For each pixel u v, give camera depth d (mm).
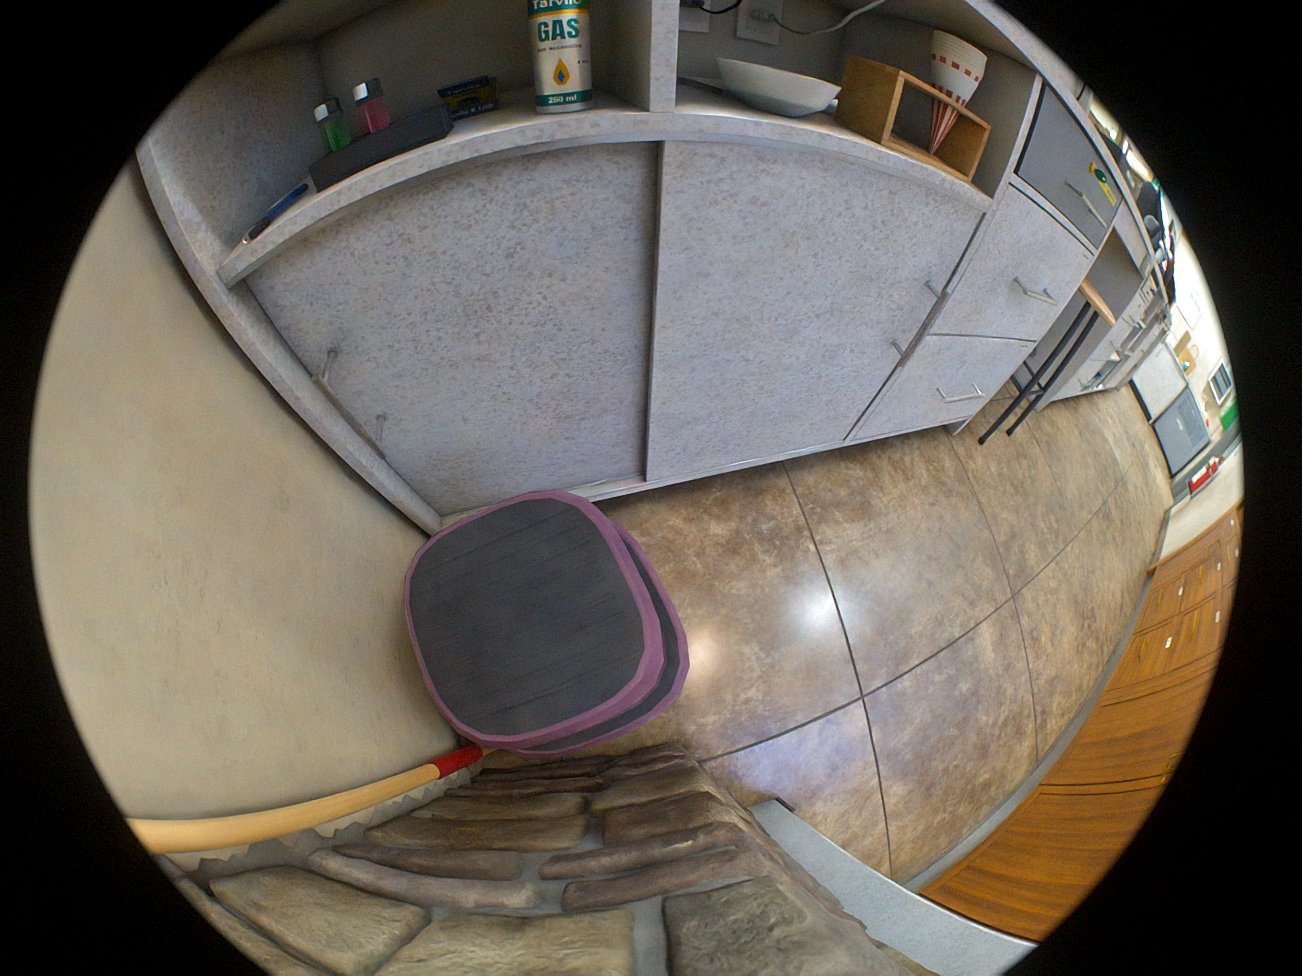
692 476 770
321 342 309
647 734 669
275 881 70
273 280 218
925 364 578
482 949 83
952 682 670
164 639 109
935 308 397
